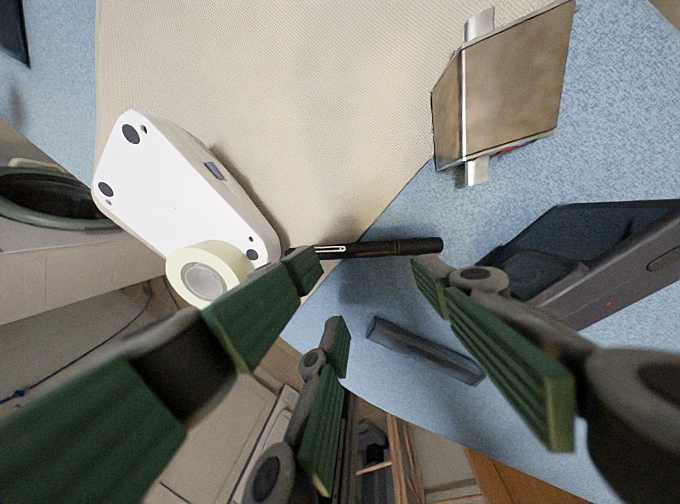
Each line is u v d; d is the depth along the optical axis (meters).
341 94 0.108
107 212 0.190
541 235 0.099
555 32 0.065
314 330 0.183
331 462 0.052
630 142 0.090
